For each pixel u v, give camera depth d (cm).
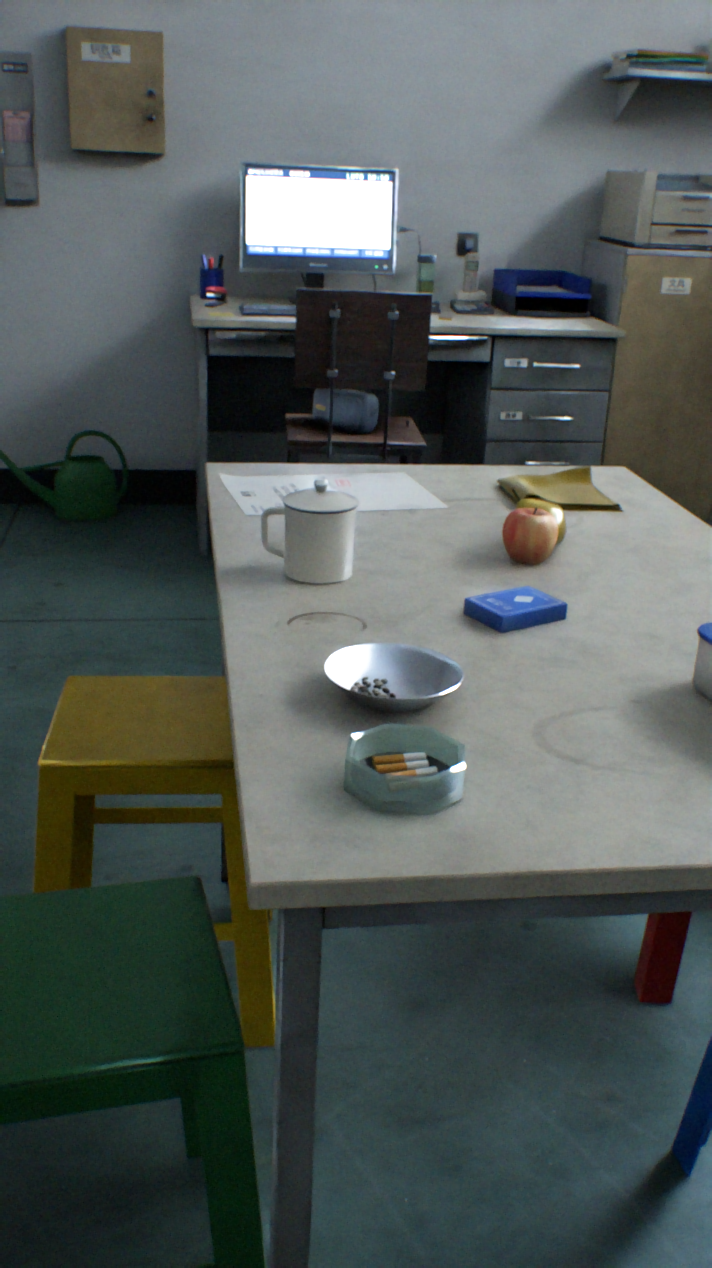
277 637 122.9
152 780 161.1
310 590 136.7
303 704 108.1
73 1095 107.0
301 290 322.5
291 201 392.7
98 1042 109.4
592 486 183.5
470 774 97.1
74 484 413.3
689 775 98.6
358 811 90.8
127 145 388.7
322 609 131.1
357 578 141.4
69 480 413.0
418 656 114.8
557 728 105.8
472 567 147.1
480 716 107.4
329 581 138.8
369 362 332.8
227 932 169.1
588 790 95.4
